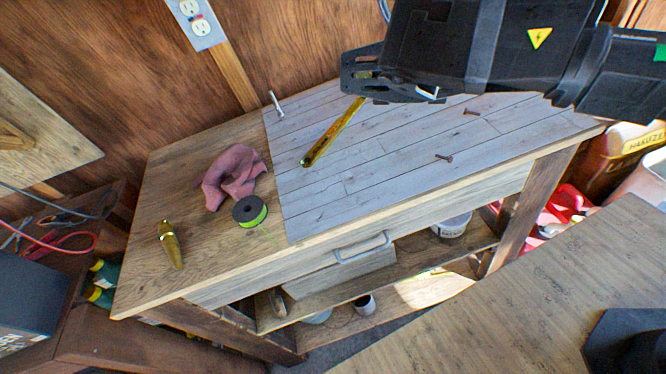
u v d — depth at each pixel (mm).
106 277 780
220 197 566
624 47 147
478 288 523
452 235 776
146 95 764
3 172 708
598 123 472
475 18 167
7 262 494
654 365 352
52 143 690
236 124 755
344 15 753
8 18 587
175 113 819
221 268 489
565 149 516
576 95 156
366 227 520
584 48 148
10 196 867
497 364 450
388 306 1029
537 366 437
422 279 1056
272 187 577
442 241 792
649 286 462
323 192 532
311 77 851
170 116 822
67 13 605
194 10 553
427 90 242
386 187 502
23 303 492
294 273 572
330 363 1090
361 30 792
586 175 1078
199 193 623
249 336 762
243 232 525
